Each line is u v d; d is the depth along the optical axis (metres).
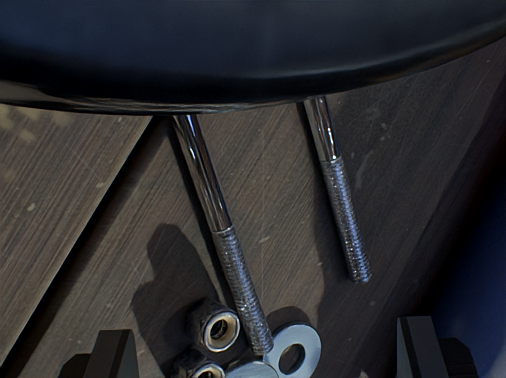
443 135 0.283
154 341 0.242
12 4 0.071
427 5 0.096
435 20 0.097
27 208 0.211
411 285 0.293
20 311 0.217
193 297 0.245
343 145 0.261
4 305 0.214
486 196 0.303
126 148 0.222
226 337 0.245
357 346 0.286
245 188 0.246
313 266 0.267
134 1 0.077
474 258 0.286
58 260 0.220
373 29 0.092
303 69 0.089
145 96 0.082
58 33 0.074
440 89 0.278
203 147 0.227
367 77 0.095
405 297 0.293
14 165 0.207
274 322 0.264
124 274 0.231
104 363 0.196
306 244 0.263
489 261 0.283
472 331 0.280
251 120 0.241
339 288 0.275
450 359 0.197
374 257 0.280
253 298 0.249
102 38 0.076
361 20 0.091
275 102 0.095
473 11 0.100
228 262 0.242
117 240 0.227
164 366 0.246
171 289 0.241
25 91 0.078
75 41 0.075
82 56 0.076
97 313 0.230
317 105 0.244
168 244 0.236
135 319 0.237
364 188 0.270
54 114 0.209
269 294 0.260
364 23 0.091
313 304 0.271
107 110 0.088
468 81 0.284
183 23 0.080
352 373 0.288
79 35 0.075
